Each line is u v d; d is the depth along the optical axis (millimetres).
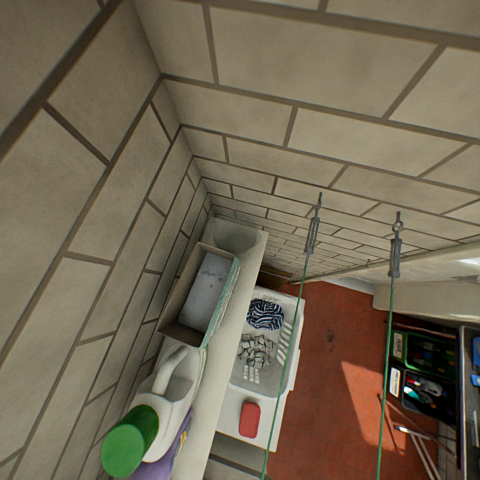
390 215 393
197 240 566
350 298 2030
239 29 180
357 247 606
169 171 323
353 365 1858
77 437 280
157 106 253
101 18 161
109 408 344
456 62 160
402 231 438
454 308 1230
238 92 239
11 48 118
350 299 2027
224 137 318
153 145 267
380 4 143
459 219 344
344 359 1873
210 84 239
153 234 328
